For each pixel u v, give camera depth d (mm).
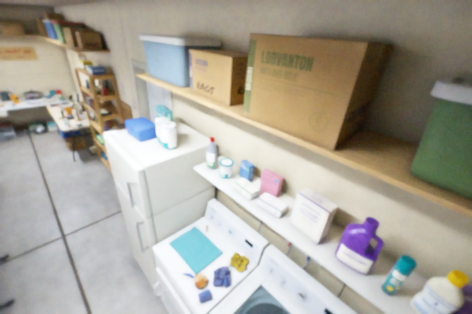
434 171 624
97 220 3107
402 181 648
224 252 1777
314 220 1128
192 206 1973
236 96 1180
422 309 869
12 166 4069
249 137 1628
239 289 1525
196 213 2054
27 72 5213
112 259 2607
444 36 763
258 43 876
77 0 3051
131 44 2624
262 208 1372
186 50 1357
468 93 506
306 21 1085
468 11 703
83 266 2505
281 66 839
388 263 1094
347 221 1249
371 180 1087
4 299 2135
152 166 1505
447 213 905
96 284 2343
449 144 578
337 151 795
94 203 3394
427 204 946
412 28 816
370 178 1087
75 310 2117
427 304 852
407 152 832
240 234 1794
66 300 2187
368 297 941
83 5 3485
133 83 2937
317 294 1372
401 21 832
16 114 5365
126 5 2420
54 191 3563
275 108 917
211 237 1898
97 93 3434
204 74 1257
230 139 1796
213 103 1209
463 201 582
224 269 1591
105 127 3798
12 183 3656
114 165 1866
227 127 1778
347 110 731
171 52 1402
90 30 3367
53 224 2988
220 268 1623
